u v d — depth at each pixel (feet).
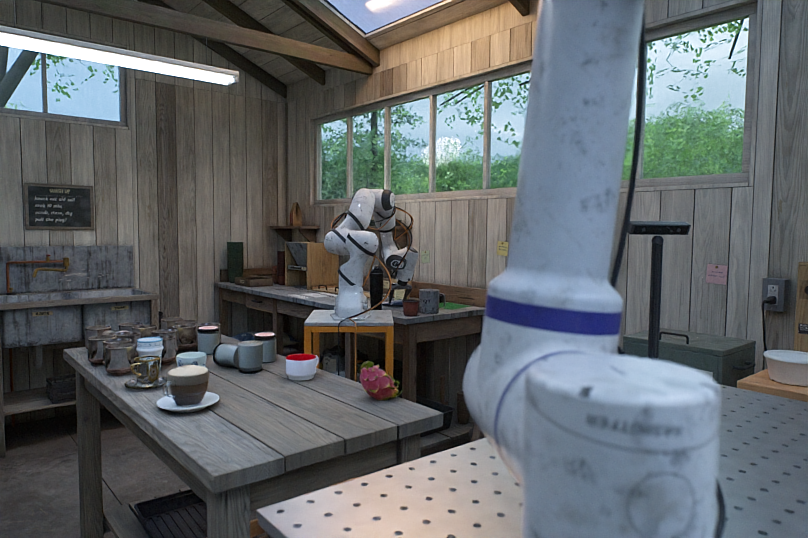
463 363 11.112
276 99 15.816
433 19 11.085
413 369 9.303
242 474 3.520
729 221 7.385
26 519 8.311
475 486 3.067
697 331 7.740
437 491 3.005
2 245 11.997
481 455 3.491
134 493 9.152
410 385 9.281
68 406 12.959
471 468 3.299
